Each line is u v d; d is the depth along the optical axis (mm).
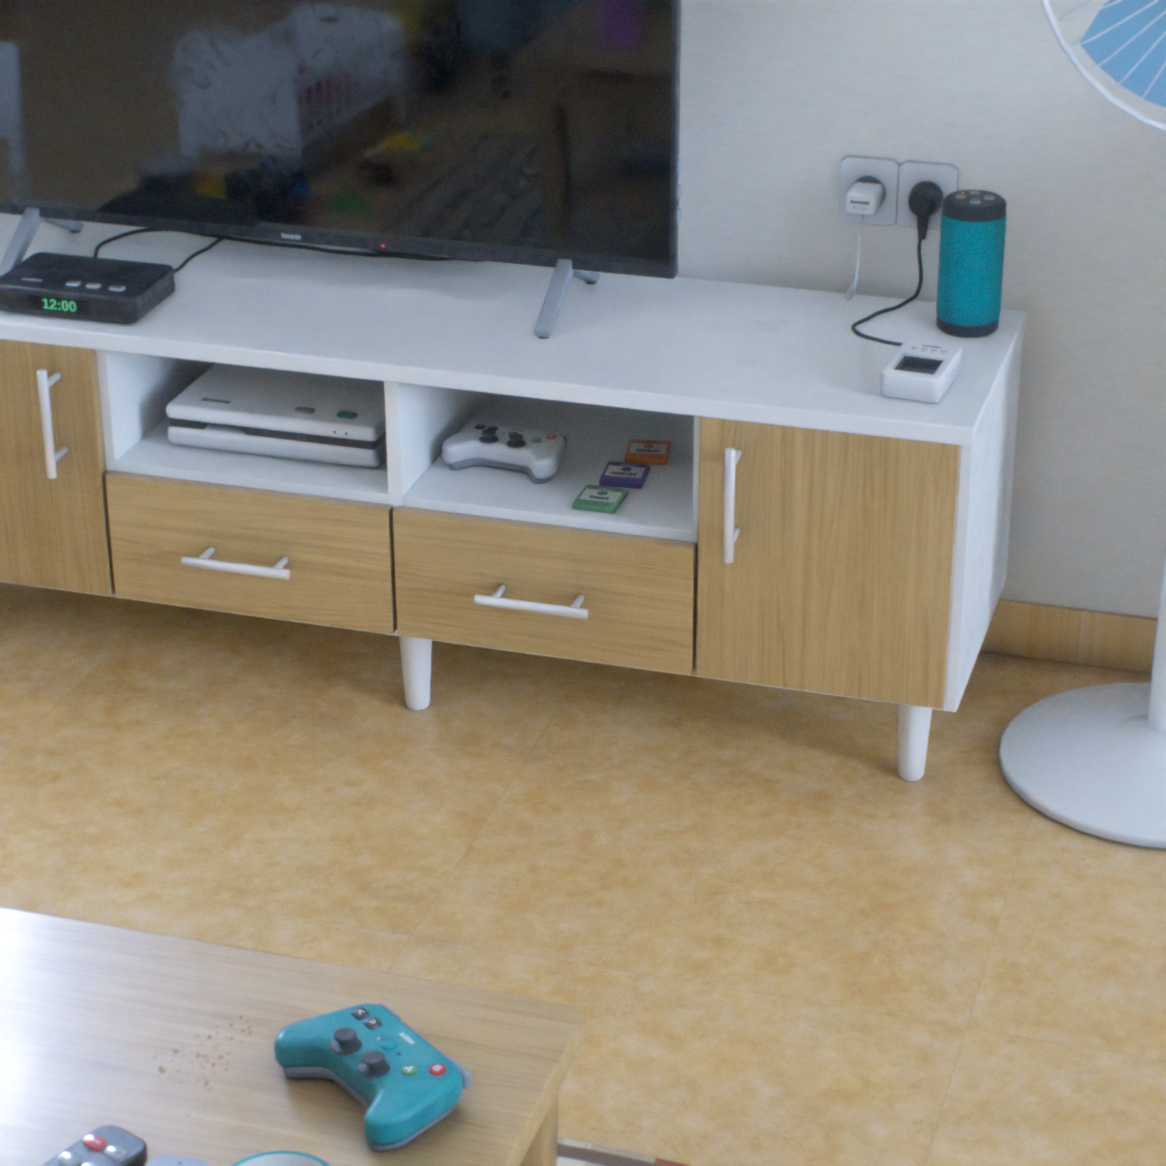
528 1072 2036
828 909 3014
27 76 3389
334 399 3374
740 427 3069
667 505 3229
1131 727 3271
